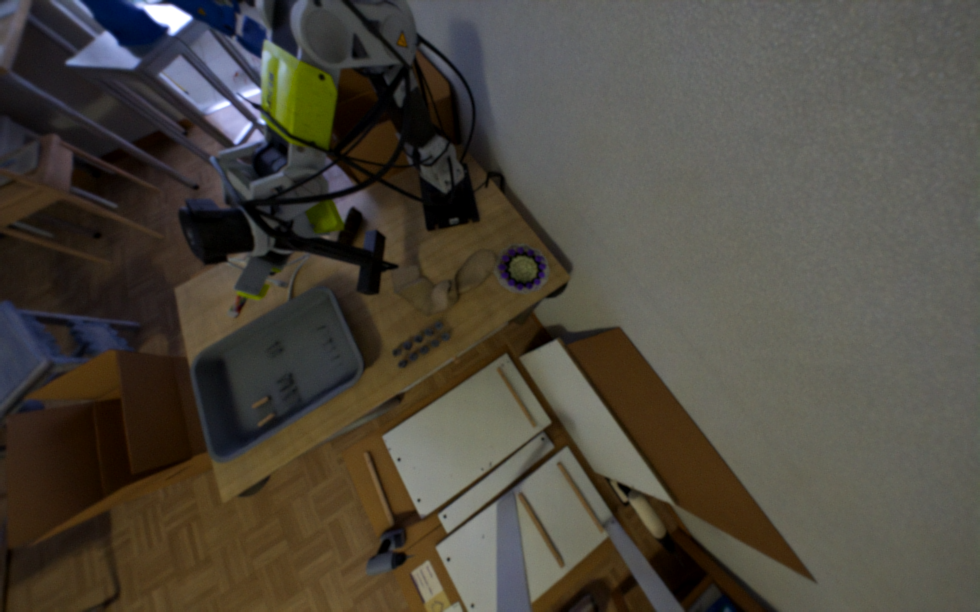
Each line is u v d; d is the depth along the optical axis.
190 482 0.935
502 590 0.550
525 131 0.427
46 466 0.602
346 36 0.201
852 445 0.221
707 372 0.355
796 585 0.426
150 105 1.385
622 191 0.317
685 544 0.838
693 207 0.246
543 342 1.153
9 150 1.034
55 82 1.143
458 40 0.443
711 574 0.713
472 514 0.921
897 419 0.180
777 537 0.398
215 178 1.466
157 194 1.424
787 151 0.163
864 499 0.234
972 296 0.122
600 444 0.837
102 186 1.447
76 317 0.941
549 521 0.902
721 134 0.192
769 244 0.203
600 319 0.578
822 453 0.254
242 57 1.066
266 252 0.290
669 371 0.442
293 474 0.957
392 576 0.853
